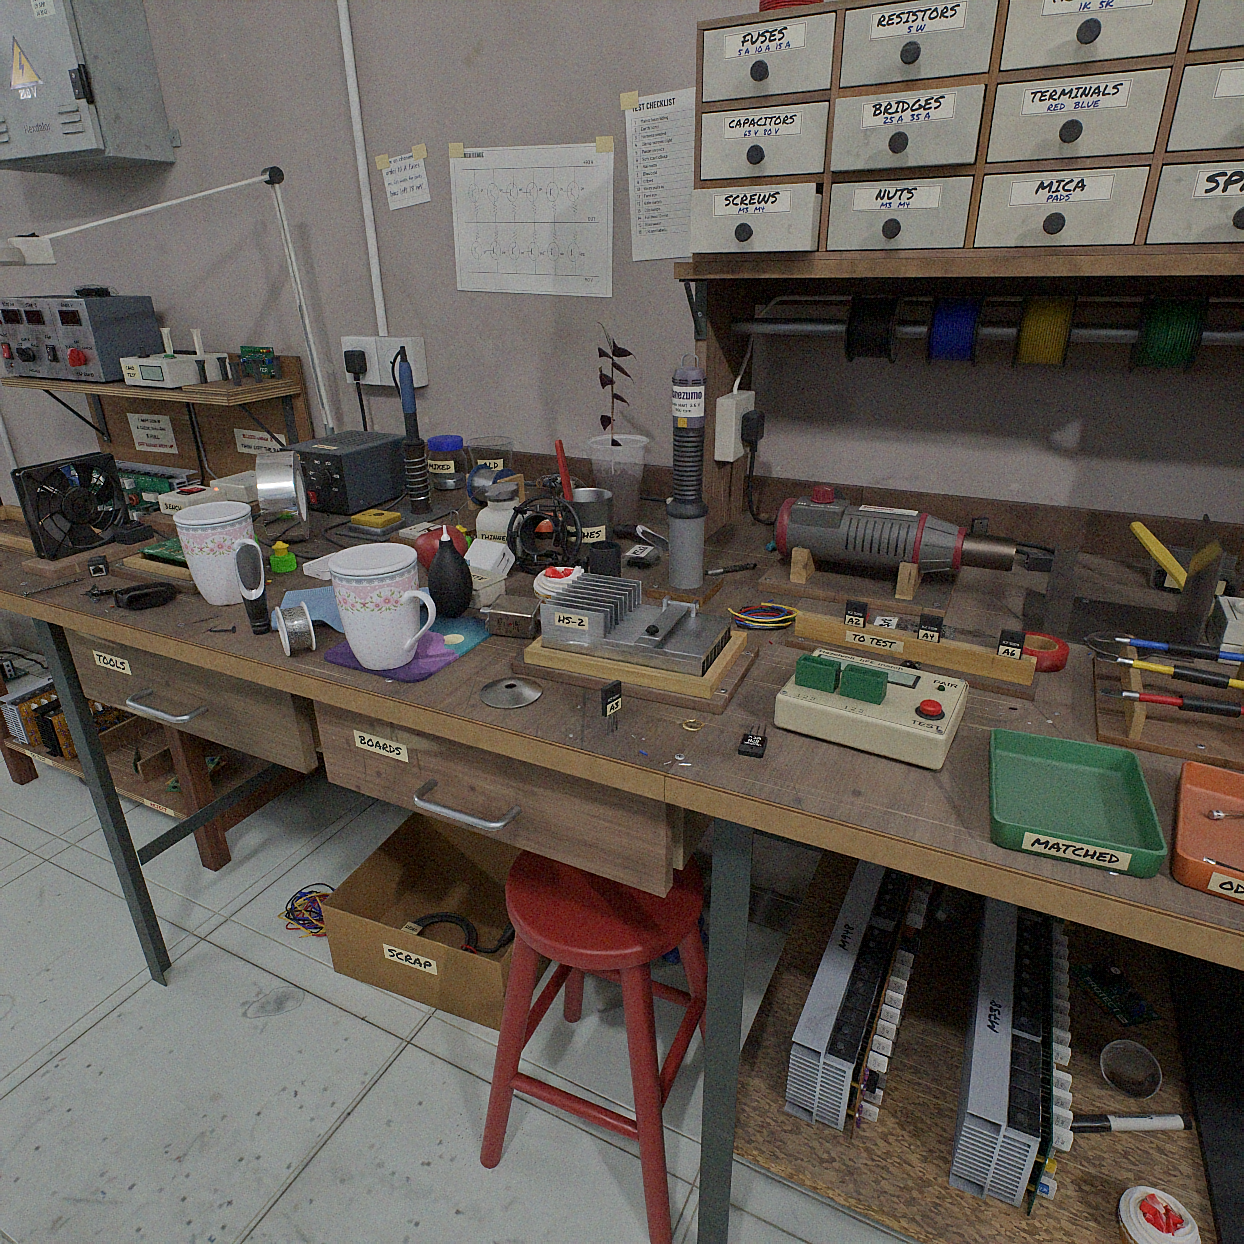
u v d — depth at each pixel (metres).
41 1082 1.275
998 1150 0.797
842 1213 1.081
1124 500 1.102
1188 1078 0.940
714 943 0.783
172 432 1.924
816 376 1.227
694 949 1.119
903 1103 0.924
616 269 1.309
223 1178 1.136
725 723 0.727
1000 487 1.167
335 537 1.240
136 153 1.576
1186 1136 0.884
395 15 1.323
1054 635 0.874
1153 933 0.516
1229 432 1.022
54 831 1.843
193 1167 1.150
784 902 1.602
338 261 1.555
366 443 1.367
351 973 1.444
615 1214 1.084
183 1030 1.357
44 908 1.621
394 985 1.407
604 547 0.989
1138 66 0.737
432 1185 1.123
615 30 1.179
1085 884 0.535
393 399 1.616
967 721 0.723
